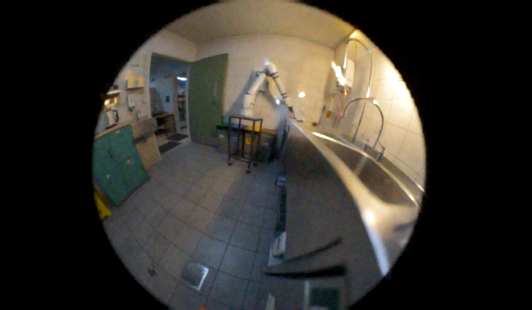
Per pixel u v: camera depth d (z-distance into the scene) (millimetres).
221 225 812
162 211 719
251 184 1364
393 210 65
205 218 830
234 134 1698
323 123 1469
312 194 241
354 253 57
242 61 1262
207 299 249
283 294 147
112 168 369
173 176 1184
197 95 1614
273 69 939
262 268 511
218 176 1388
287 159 759
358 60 394
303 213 258
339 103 931
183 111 4744
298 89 1398
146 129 808
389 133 303
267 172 1659
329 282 70
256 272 507
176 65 1535
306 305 64
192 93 1601
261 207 1071
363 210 74
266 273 505
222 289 349
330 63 948
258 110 1756
